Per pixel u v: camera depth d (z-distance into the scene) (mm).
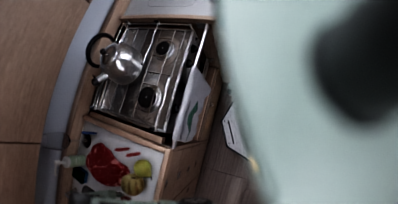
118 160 632
